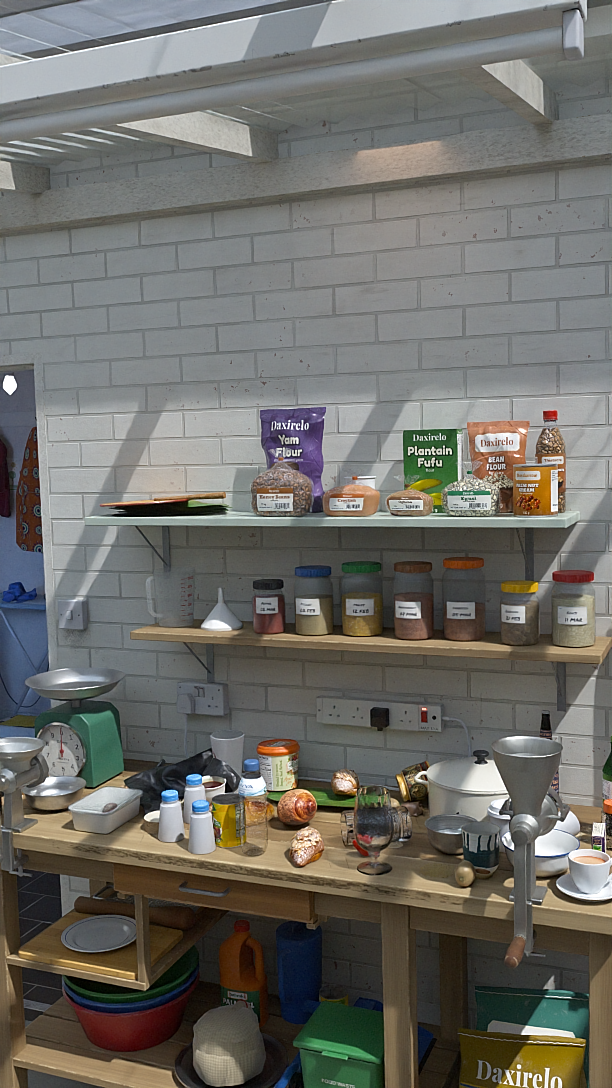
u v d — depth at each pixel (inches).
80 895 125.86
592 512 99.08
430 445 101.29
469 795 93.89
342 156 103.17
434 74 98.77
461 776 95.80
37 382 120.94
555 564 100.86
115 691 121.13
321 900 91.11
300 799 97.12
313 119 105.54
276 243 108.33
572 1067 94.18
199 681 116.83
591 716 100.99
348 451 107.61
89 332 117.74
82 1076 102.51
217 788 103.79
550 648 94.84
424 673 106.89
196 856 91.97
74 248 117.40
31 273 119.84
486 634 102.34
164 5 140.44
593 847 86.54
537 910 80.51
